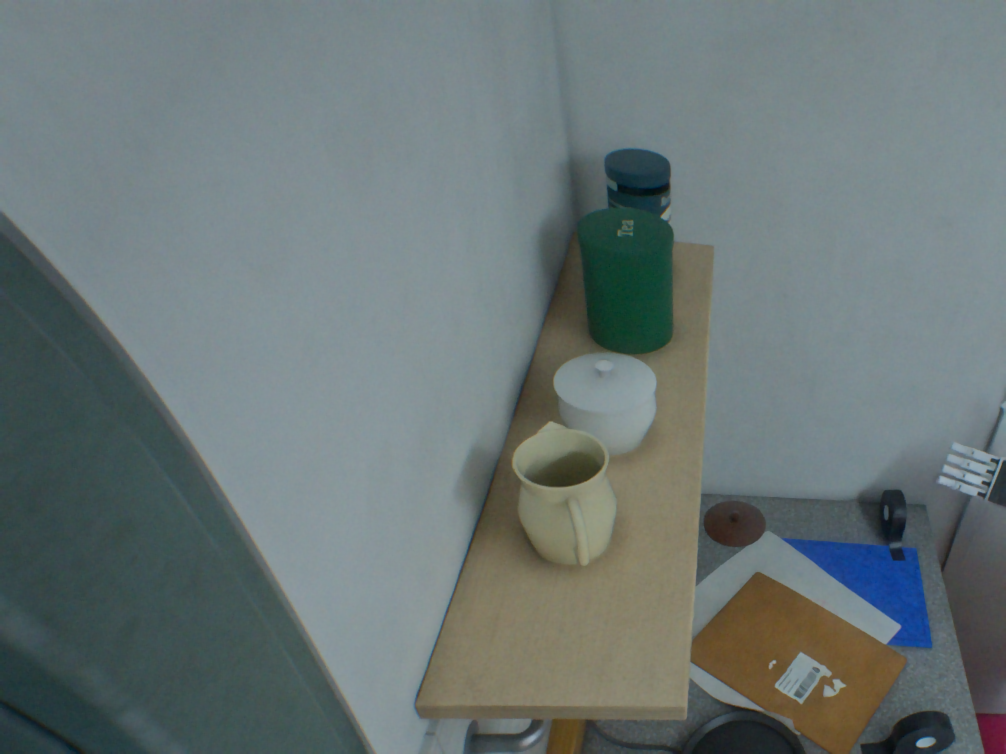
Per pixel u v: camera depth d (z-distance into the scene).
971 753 1.130
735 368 1.253
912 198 1.070
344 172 0.423
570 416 0.707
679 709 0.572
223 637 0.300
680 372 0.857
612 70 0.944
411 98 0.509
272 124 0.364
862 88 0.970
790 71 0.953
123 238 0.285
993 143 1.025
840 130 1.003
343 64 0.426
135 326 0.288
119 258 0.283
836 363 1.256
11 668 0.240
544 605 0.618
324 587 0.416
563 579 0.638
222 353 0.328
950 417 1.350
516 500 0.694
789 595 1.281
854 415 1.335
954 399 1.322
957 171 1.048
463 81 0.605
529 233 0.817
